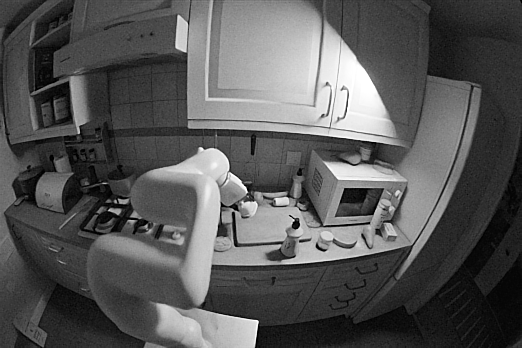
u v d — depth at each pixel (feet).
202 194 0.814
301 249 2.508
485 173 1.672
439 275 2.744
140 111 3.110
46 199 2.334
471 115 1.325
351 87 2.179
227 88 2.149
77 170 3.521
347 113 2.345
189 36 1.810
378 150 3.640
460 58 2.140
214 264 2.210
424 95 2.197
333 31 1.835
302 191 3.875
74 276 2.629
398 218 2.932
